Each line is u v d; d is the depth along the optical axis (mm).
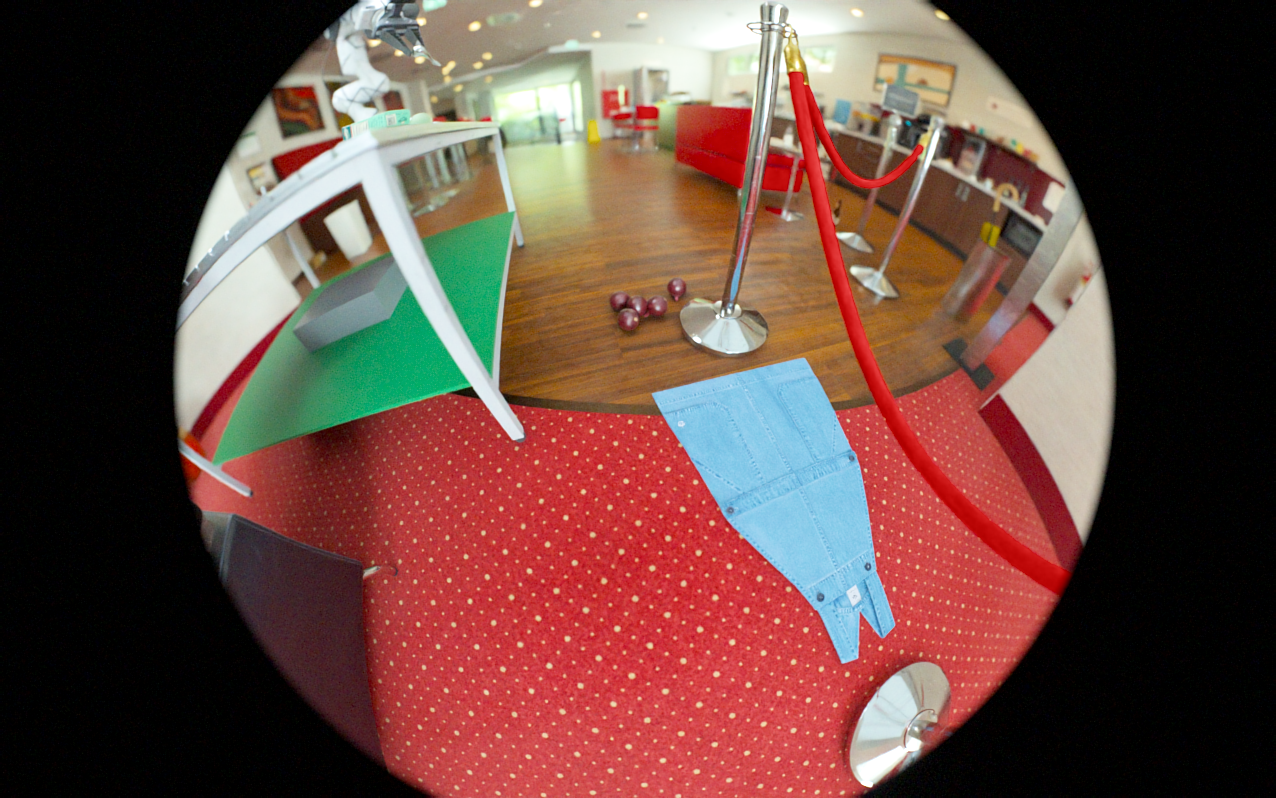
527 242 1504
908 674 253
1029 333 1136
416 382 535
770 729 267
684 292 1071
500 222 1170
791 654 371
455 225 1913
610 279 1187
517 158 4814
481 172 4021
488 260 895
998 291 1572
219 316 570
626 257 1321
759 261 1321
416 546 497
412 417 735
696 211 1803
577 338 947
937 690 191
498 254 921
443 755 181
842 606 417
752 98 4142
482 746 223
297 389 516
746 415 742
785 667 354
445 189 3365
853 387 803
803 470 630
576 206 1919
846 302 426
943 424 687
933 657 270
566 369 858
